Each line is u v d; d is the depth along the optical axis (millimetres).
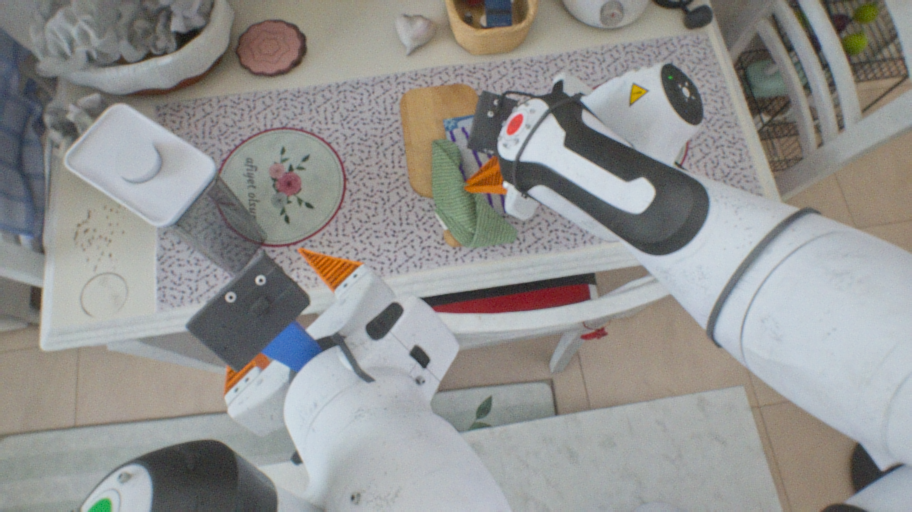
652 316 1628
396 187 923
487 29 971
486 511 275
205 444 278
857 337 287
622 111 567
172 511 237
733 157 946
